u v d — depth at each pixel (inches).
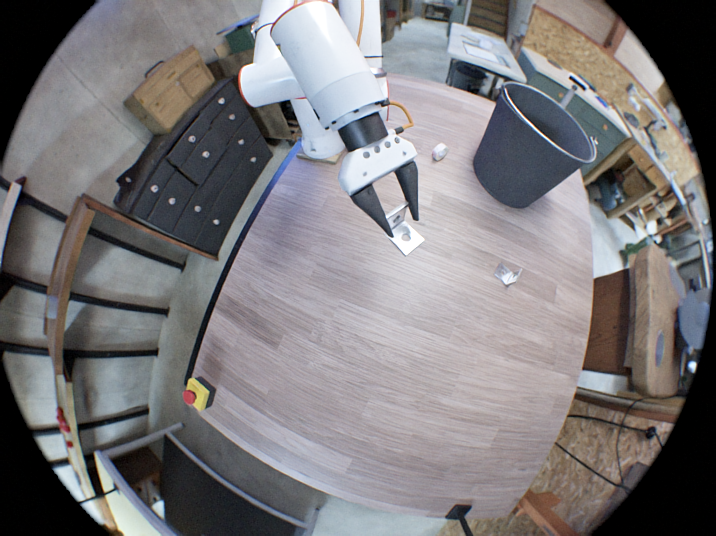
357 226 20.83
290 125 58.02
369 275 19.33
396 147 8.37
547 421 12.25
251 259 21.10
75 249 14.53
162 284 48.11
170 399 42.58
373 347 17.47
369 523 27.93
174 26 17.76
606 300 16.25
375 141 7.69
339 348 17.74
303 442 15.25
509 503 9.24
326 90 6.19
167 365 45.94
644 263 9.09
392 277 19.05
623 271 13.71
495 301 17.21
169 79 22.29
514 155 13.88
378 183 22.05
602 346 14.54
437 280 18.50
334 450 14.80
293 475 14.03
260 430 15.83
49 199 11.01
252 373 17.68
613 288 15.27
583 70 19.78
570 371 13.39
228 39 25.92
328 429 15.54
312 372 17.31
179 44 22.58
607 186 38.38
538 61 23.83
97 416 20.75
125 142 24.86
